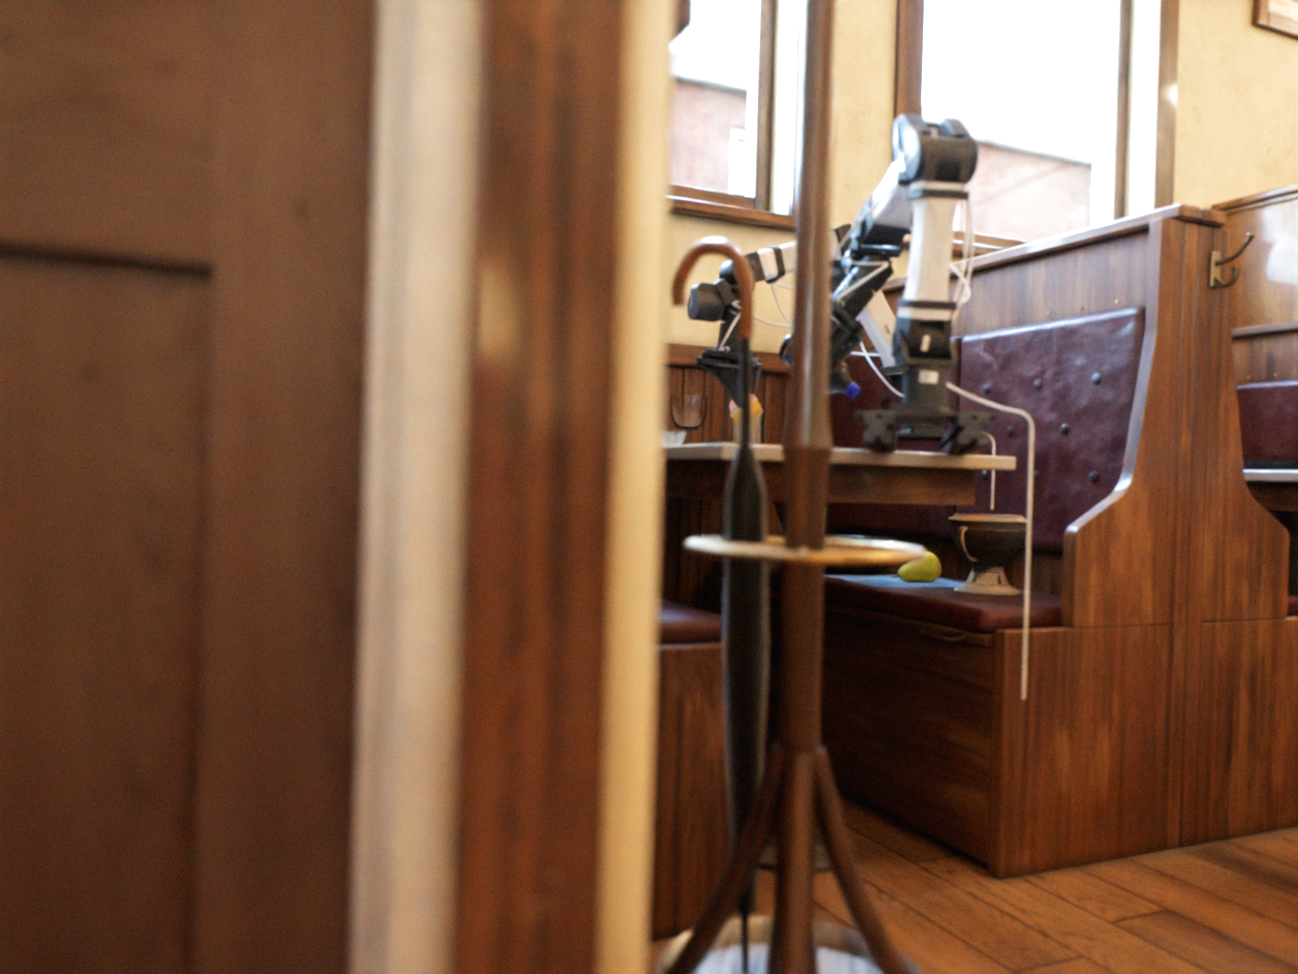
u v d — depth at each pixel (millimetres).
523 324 630
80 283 628
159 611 649
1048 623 1894
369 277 686
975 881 1796
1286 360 3281
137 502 643
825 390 1104
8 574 614
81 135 615
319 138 672
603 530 654
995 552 2072
